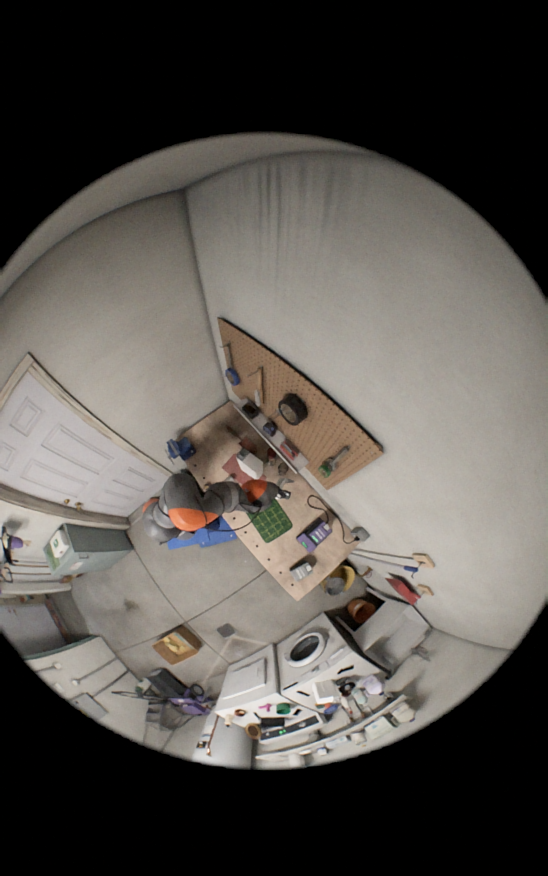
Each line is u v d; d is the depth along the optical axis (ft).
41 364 1.266
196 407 4.732
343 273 0.896
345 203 0.394
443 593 1.804
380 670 2.183
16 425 1.427
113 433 3.271
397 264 0.575
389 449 1.695
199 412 4.966
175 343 2.945
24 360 0.943
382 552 3.188
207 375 4.151
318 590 5.804
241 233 1.080
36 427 1.885
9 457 1.457
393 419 1.447
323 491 3.932
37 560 2.765
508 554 0.587
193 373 3.818
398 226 0.346
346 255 0.760
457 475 1.079
